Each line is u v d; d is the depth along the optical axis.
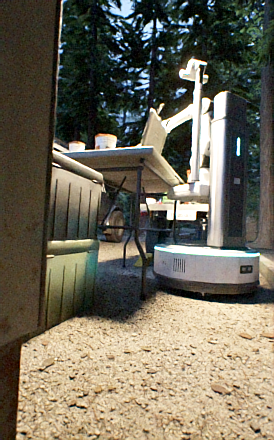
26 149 0.349
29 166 0.355
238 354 0.771
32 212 0.364
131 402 0.533
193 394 0.569
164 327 0.959
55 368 0.647
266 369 0.689
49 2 0.382
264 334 0.928
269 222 7.848
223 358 0.742
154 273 1.651
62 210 0.926
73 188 0.983
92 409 0.507
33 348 0.746
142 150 1.249
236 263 1.378
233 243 1.480
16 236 0.338
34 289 0.373
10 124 0.323
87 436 0.441
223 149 1.460
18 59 0.331
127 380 0.611
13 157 0.329
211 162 1.519
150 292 1.487
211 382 0.619
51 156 0.398
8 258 0.327
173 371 0.660
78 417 0.484
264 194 7.977
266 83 8.151
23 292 0.353
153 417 0.494
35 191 0.368
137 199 1.351
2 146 0.312
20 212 0.343
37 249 0.376
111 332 0.886
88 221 1.102
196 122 1.557
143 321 1.012
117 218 6.611
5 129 0.316
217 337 0.890
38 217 0.376
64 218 0.941
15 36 0.325
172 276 1.465
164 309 1.181
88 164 1.490
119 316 1.056
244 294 1.557
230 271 1.373
